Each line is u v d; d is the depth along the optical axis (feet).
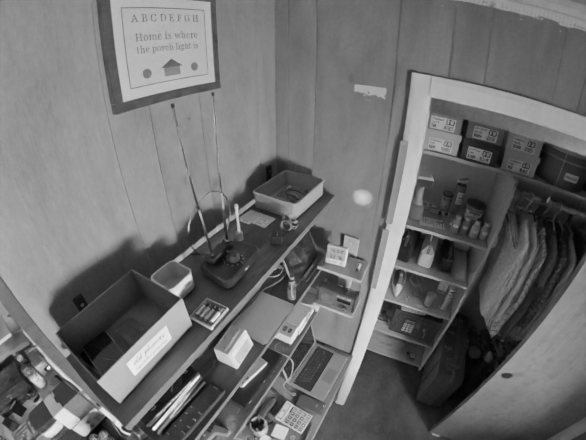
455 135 3.909
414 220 4.993
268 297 3.128
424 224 4.878
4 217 1.016
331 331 4.650
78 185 1.395
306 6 2.326
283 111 3.076
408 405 5.783
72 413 2.618
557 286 3.338
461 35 1.841
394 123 2.558
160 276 1.945
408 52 2.149
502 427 3.895
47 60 0.988
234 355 2.320
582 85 1.469
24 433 2.685
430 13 1.869
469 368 5.535
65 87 1.137
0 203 0.982
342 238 3.567
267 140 3.150
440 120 3.928
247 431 3.497
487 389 3.636
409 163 2.649
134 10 1.257
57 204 1.296
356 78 2.509
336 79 2.608
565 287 2.373
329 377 4.257
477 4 1.630
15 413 2.812
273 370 3.200
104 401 1.200
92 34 1.146
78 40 1.091
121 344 1.530
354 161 2.975
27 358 3.800
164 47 1.555
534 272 3.468
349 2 2.134
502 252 4.455
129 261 1.893
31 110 1.011
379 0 2.006
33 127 1.050
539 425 3.398
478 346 5.997
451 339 5.733
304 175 3.248
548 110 1.714
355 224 3.368
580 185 3.144
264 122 2.990
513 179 3.597
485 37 1.745
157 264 2.163
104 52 1.228
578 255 3.235
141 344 1.313
